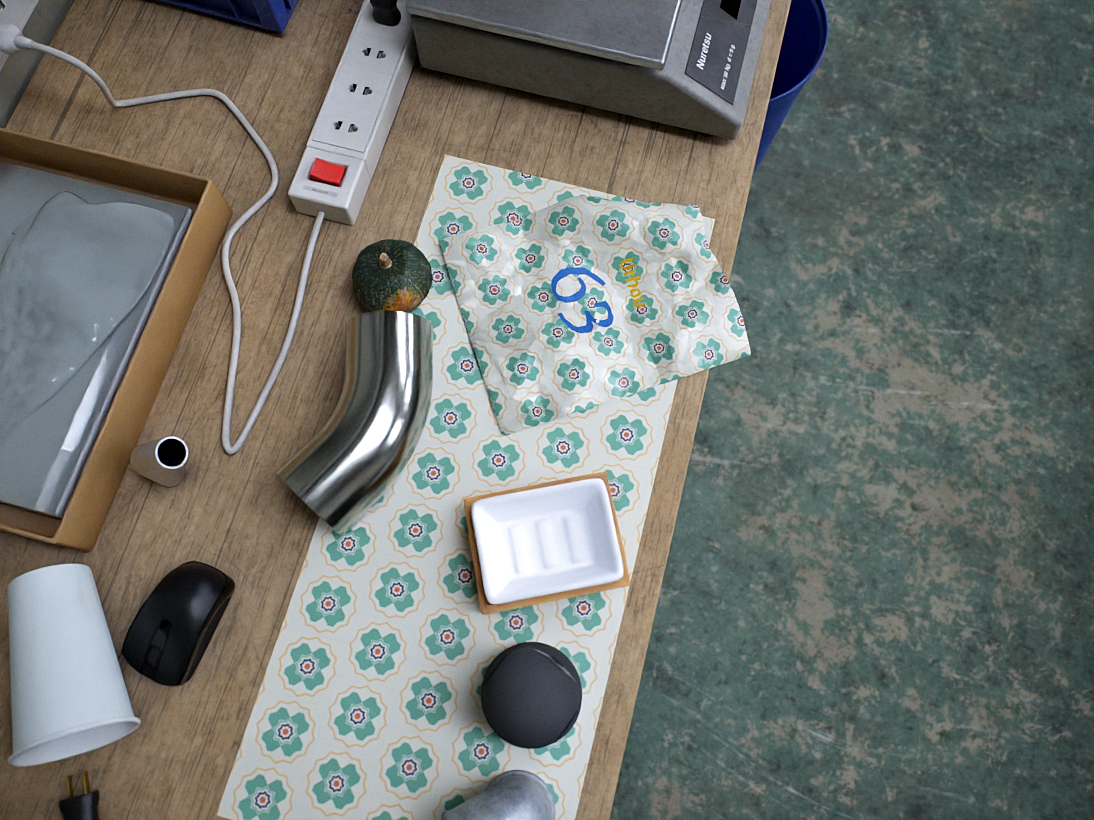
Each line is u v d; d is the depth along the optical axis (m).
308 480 0.699
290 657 0.731
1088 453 1.669
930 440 1.674
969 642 1.562
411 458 0.783
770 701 1.529
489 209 0.858
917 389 1.704
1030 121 1.890
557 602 0.746
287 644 0.734
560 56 0.818
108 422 0.730
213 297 0.828
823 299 1.760
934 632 1.567
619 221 0.825
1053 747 1.511
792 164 1.852
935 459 1.663
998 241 1.803
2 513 0.761
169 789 0.700
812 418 1.685
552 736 0.616
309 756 0.708
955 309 1.756
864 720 1.521
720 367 1.714
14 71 0.890
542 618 0.742
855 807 1.479
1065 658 1.556
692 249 0.829
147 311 0.789
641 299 0.830
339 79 0.860
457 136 0.884
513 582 0.723
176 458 0.701
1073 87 1.918
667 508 0.772
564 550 0.737
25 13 0.837
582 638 0.738
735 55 0.852
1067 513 1.634
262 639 0.735
